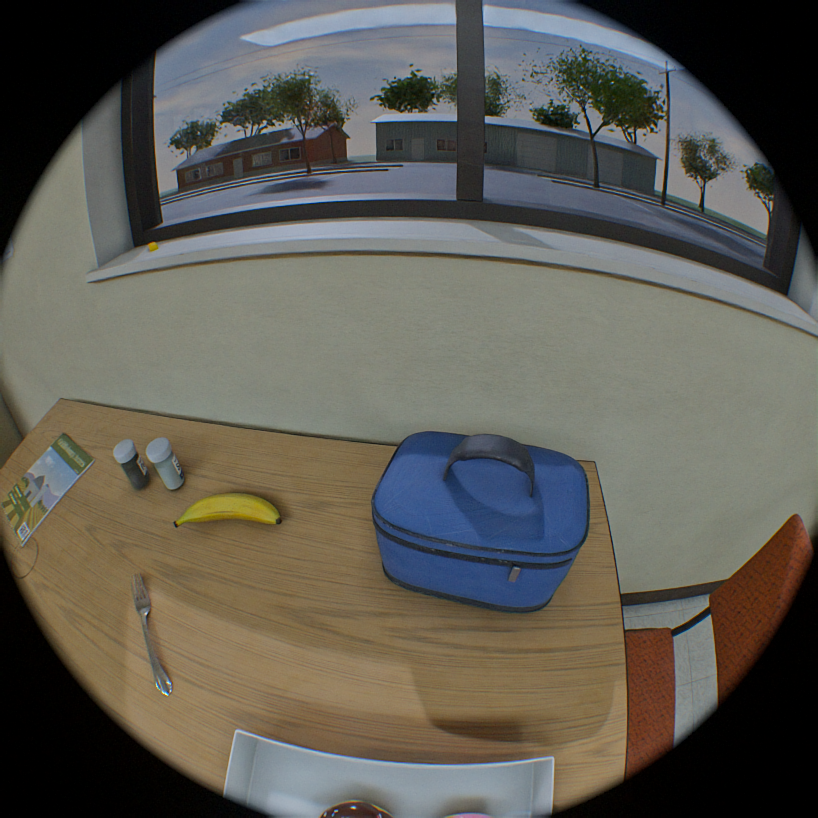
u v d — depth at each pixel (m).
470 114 0.482
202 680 0.319
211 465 0.609
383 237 0.489
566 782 0.221
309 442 0.659
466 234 0.498
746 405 0.551
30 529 0.425
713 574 0.919
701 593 0.996
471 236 0.490
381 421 0.708
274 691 0.326
